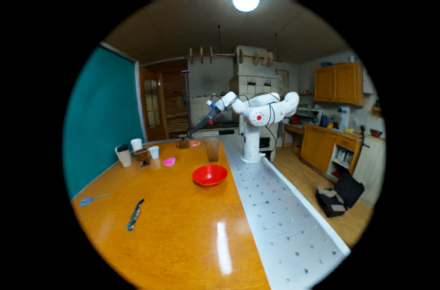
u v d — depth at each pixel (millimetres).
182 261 197
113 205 328
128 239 220
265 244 235
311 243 204
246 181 506
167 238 252
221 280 159
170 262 189
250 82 1740
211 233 278
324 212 1047
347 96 1175
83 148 411
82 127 401
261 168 604
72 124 322
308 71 2144
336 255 143
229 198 412
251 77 1767
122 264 146
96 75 443
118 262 146
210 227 297
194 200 404
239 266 188
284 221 292
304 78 2347
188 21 985
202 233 278
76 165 349
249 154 660
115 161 713
